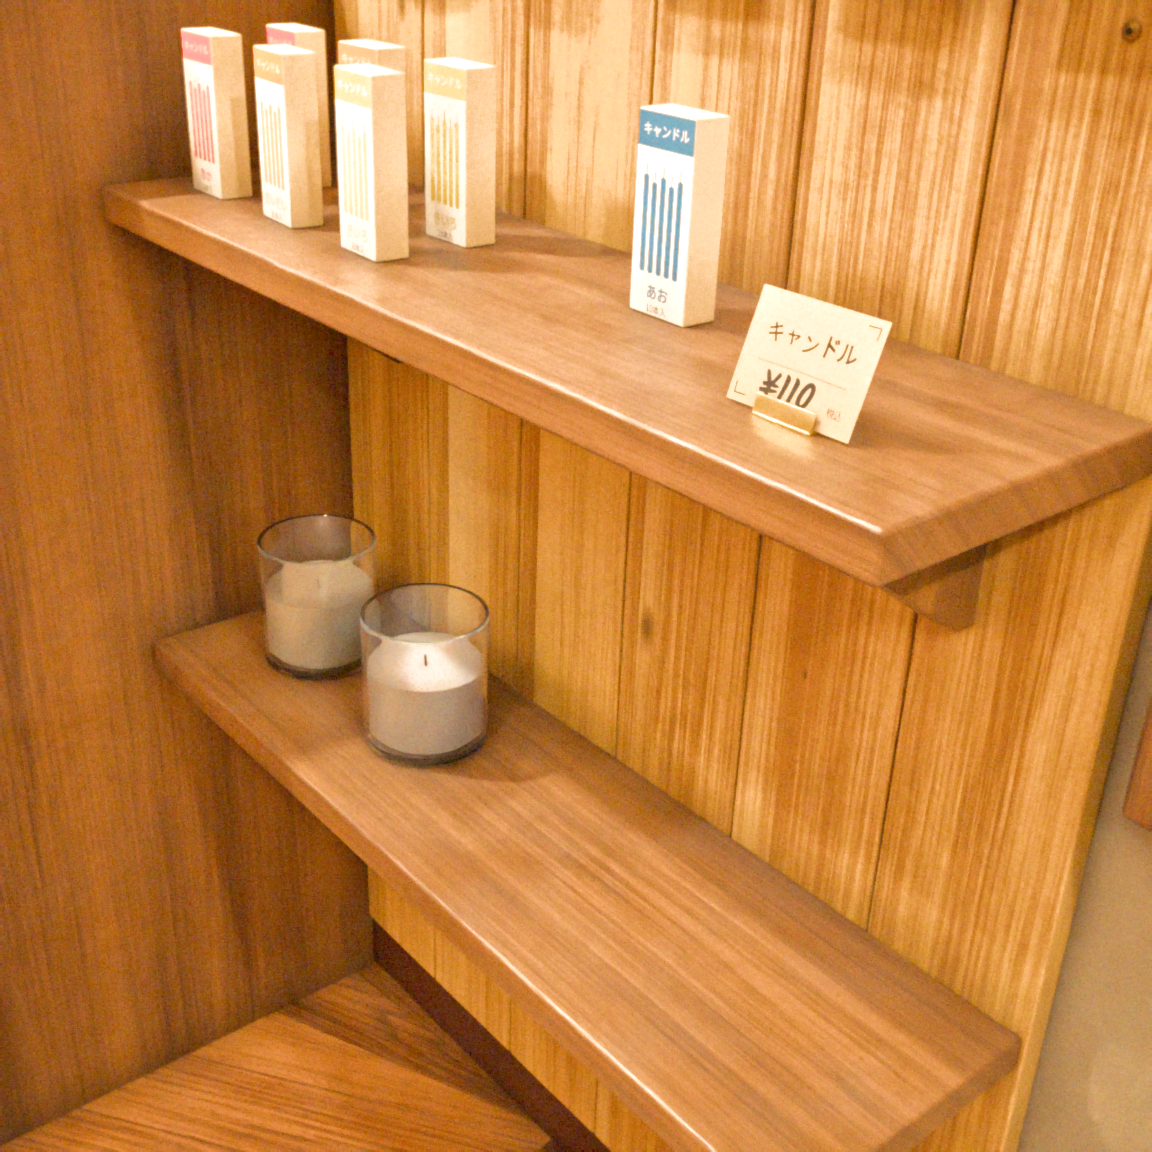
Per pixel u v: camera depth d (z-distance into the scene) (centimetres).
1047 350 59.6
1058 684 63.6
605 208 78.5
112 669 102.5
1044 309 59.2
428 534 102.5
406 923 122.3
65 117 86.3
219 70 82.6
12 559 94.6
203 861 114.3
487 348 62.1
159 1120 114.8
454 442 96.5
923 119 61.3
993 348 61.6
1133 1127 69.3
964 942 72.2
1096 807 65.4
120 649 102.3
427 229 79.5
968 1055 69.7
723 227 72.0
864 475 50.8
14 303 88.5
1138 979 66.8
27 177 86.2
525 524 92.6
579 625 90.9
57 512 95.4
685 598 82.1
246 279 76.6
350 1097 117.6
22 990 107.8
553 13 77.6
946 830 71.2
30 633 97.4
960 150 60.3
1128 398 57.3
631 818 85.8
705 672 82.4
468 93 73.8
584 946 75.7
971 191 60.4
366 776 88.8
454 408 95.4
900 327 65.2
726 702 81.7
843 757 75.5
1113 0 53.5
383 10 89.7
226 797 113.4
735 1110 66.1
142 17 87.0
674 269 65.1
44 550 95.8
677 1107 66.2
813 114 65.8
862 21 62.4
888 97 62.4
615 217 78.1
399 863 81.4
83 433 94.5
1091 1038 69.9
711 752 83.9
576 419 57.6
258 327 99.8
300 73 76.7
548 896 79.2
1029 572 63.2
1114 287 56.5
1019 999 70.4
